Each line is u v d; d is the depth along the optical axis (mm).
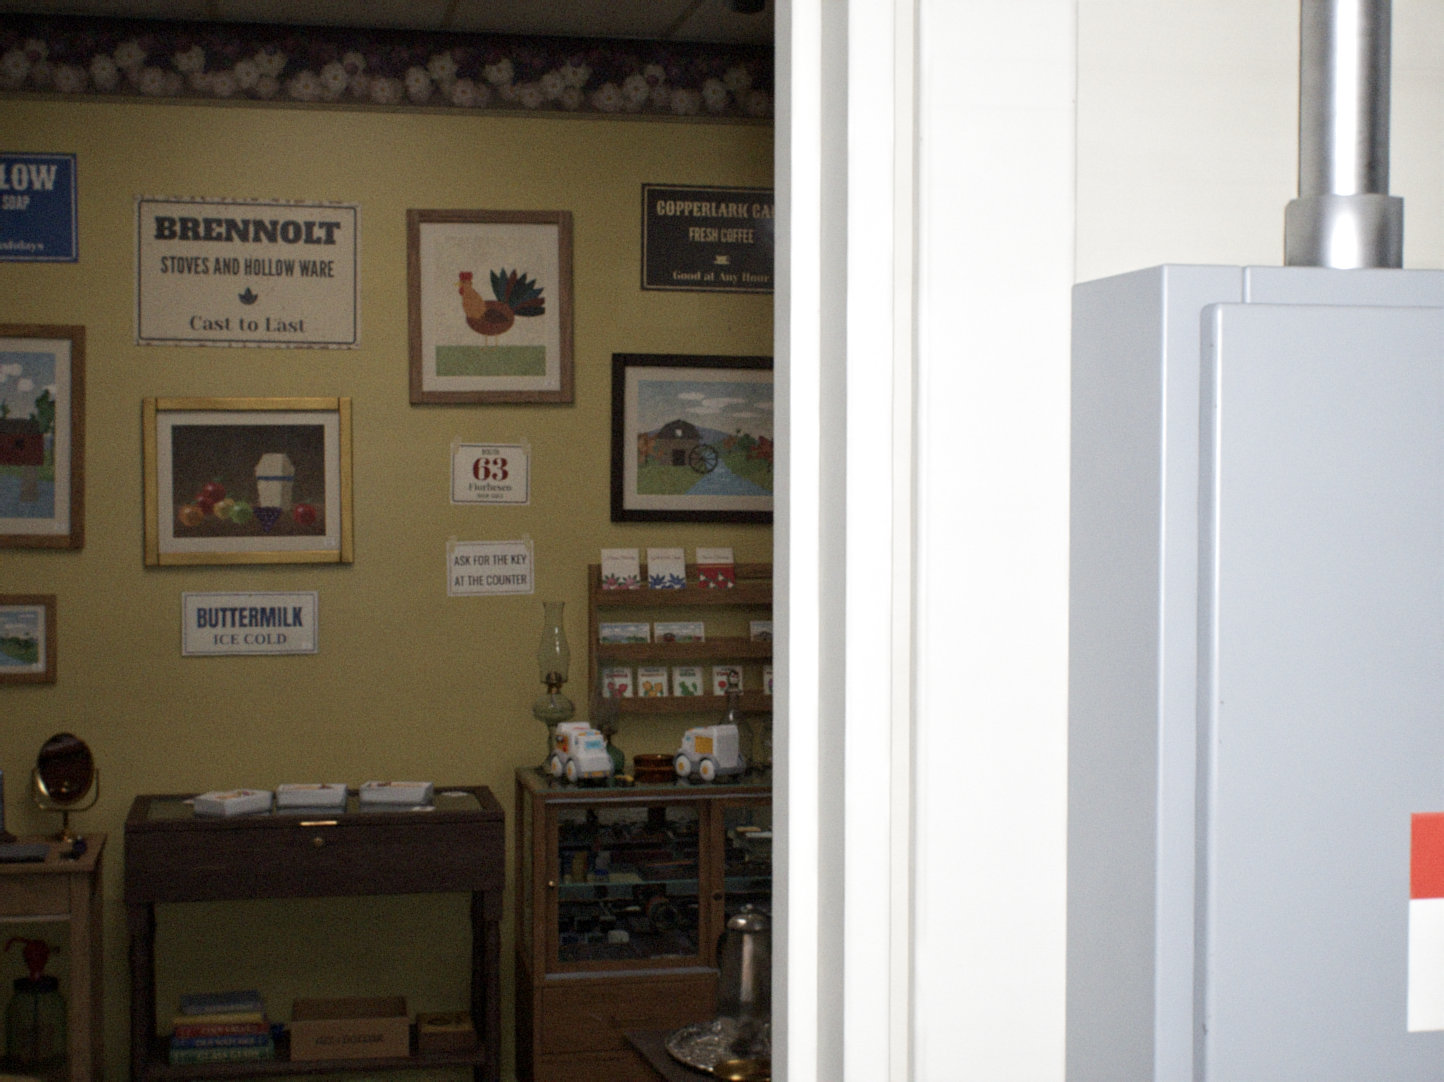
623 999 5604
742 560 6109
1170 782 735
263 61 5795
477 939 5919
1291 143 843
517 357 5953
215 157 5780
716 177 6056
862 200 809
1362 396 727
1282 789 726
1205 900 725
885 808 819
